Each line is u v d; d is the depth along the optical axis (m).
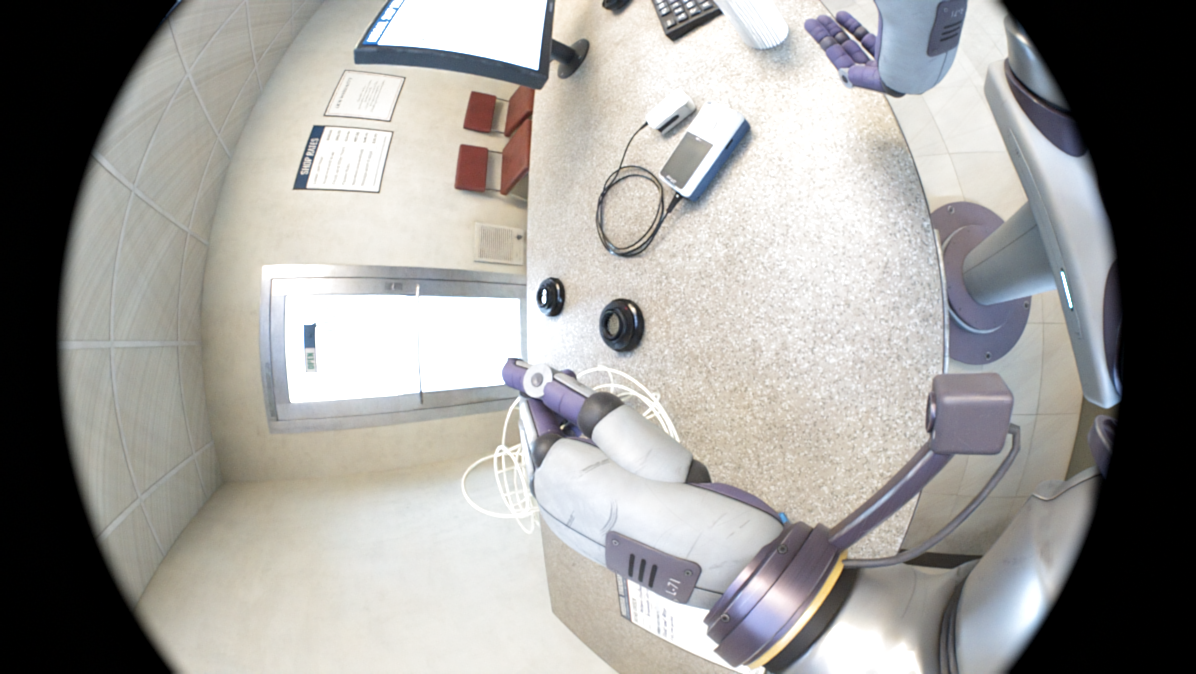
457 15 0.247
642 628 0.377
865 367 0.184
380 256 1.548
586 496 0.106
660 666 0.337
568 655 0.496
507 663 0.450
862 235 0.177
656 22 0.306
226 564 0.303
